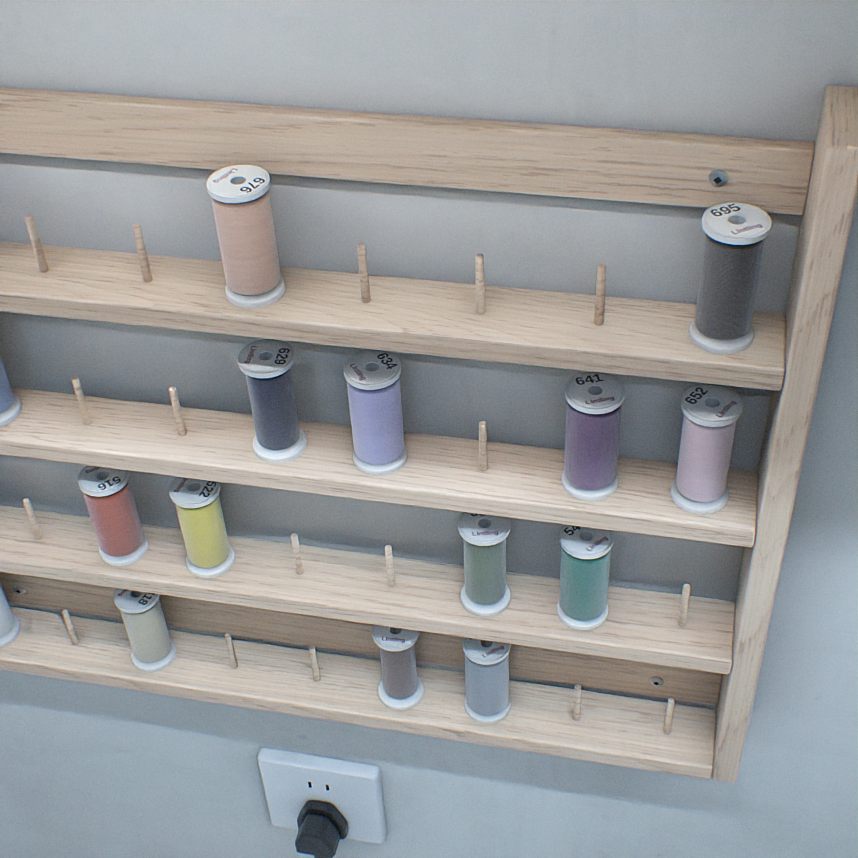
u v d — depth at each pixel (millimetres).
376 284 592
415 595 702
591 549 645
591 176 541
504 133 536
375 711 762
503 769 856
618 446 609
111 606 812
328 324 571
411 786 893
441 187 560
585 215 564
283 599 705
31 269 612
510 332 561
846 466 626
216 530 701
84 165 603
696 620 682
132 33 552
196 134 568
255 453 650
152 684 786
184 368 676
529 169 545
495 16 513
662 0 495
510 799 877
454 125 540
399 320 571
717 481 597
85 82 573
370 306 579
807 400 542
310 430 662
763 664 733
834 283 503
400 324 568
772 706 756
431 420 663
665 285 579
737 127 522
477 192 568
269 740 892
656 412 629
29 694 918
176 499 683
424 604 697
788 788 804
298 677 783
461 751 852
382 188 577
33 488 766
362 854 968
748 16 492
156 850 1032
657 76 515
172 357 672
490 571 670
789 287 567
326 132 554
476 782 873
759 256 519
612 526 615
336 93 550
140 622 762
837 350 583
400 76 539
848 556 665
